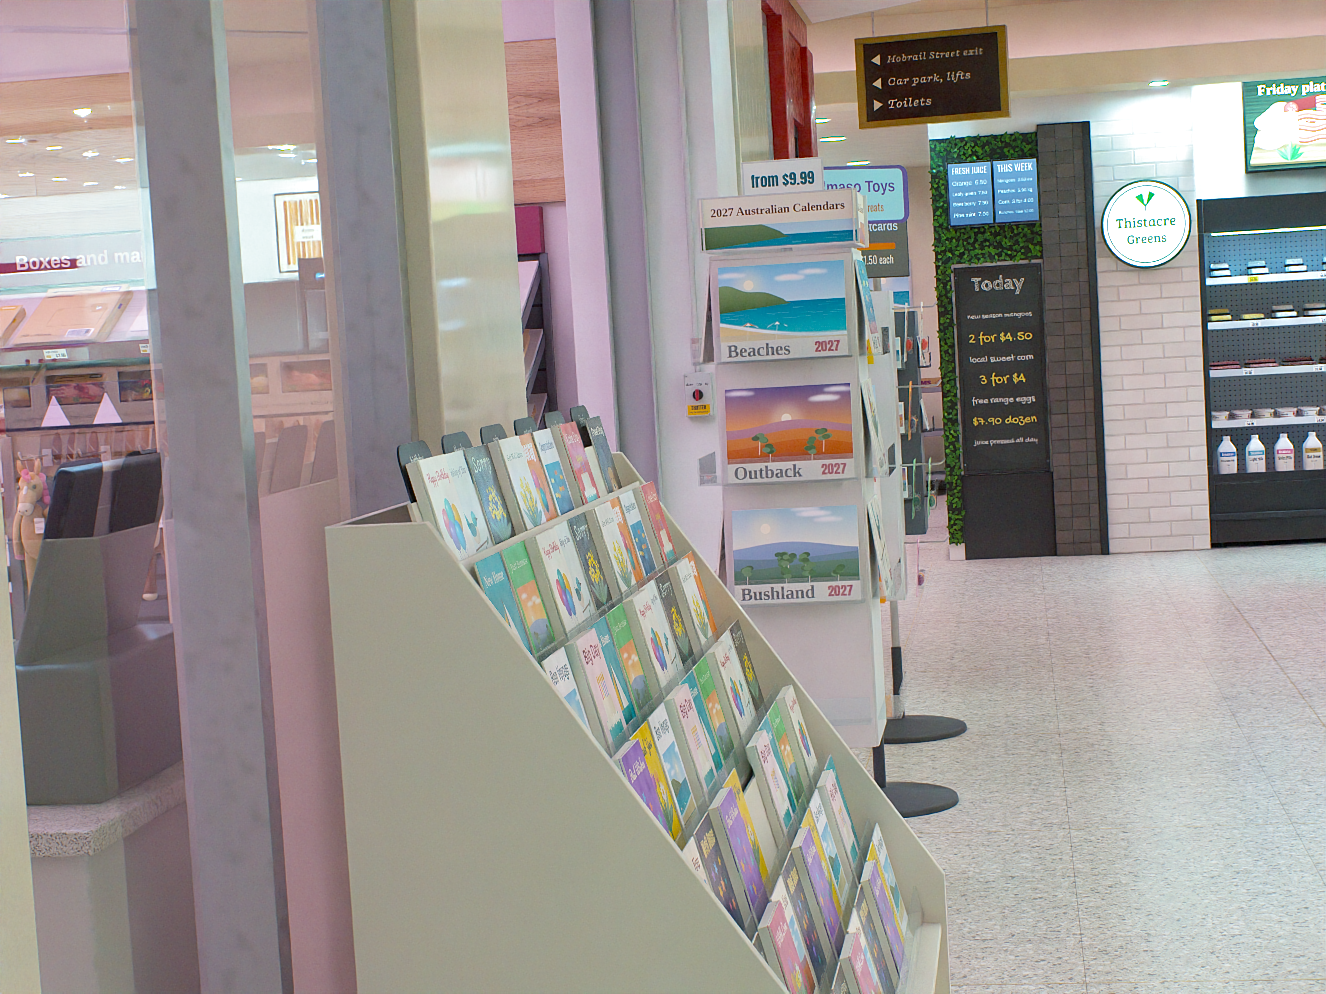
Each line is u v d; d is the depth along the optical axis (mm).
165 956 2877
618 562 3432
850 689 5585
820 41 13308
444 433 3459
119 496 2924
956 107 11318
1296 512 13443
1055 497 13566
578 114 6859
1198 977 4980
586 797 2647
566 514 3317
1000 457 13629
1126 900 5660
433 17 3506
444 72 3558
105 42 7420
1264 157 13966
